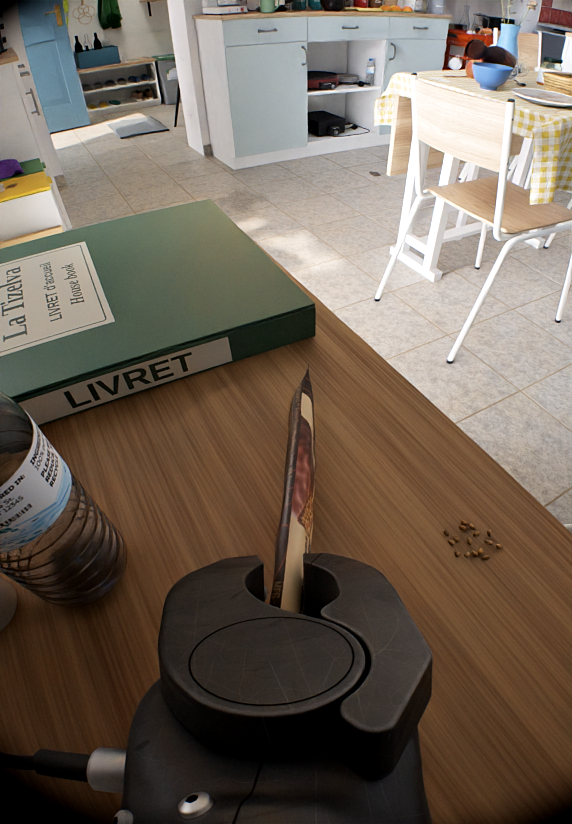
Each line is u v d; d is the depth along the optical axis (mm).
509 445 1232
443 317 1651
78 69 3650
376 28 2474
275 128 2640
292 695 83
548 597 240
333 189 2516
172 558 256
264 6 2139
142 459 306
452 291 1776
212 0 2178
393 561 257
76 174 2772
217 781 71
